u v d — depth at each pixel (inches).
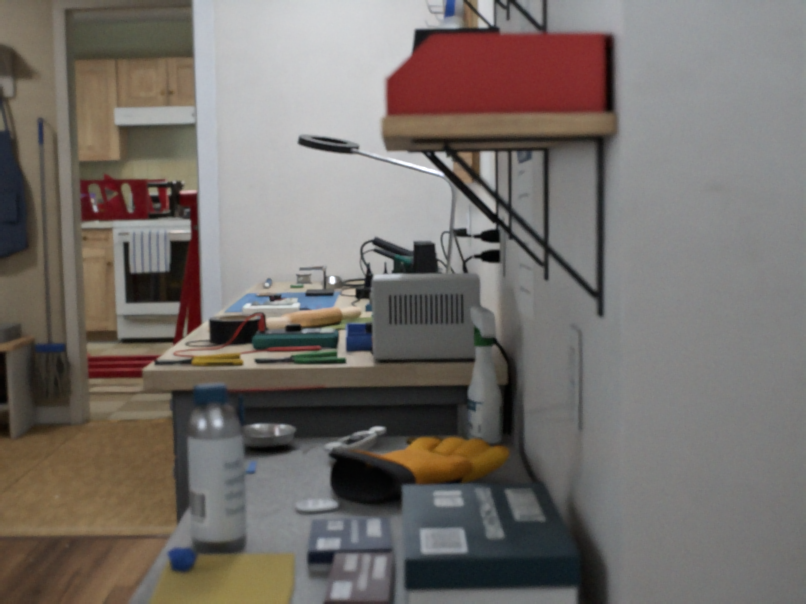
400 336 83.84
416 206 152.97
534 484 58.63
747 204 43.37
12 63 228.58
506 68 44.13
